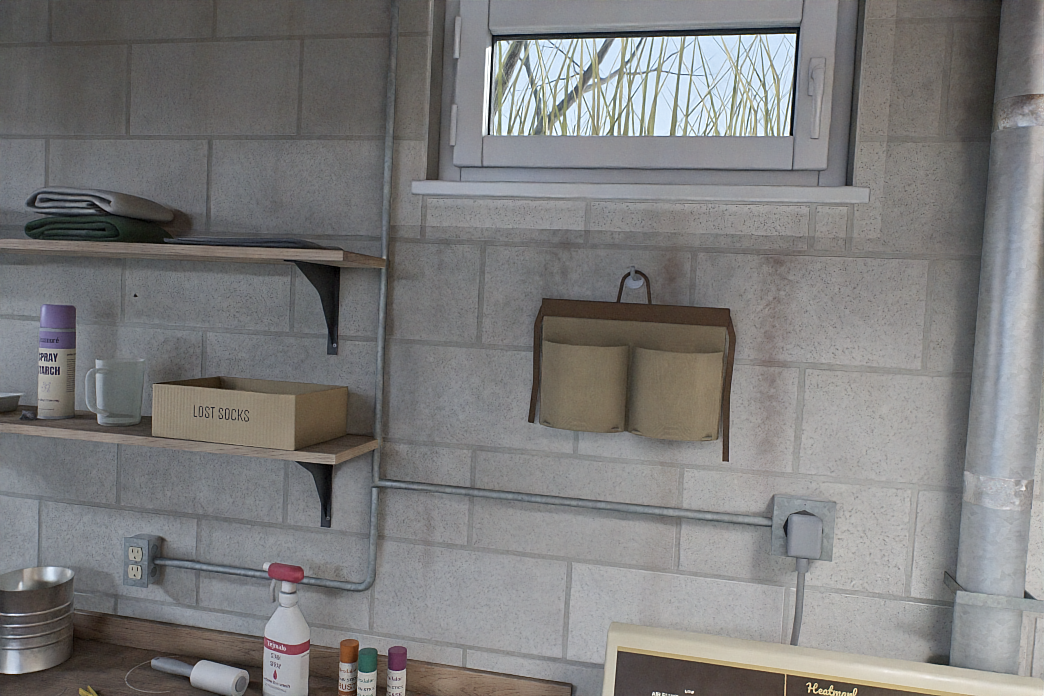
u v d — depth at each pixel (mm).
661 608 1521
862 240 1417
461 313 1583
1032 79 1253
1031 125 1255
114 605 1789
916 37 1386
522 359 1560
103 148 1745
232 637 1698
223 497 1716
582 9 1555
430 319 1598
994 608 1294
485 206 1564
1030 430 1279
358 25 1608
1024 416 1274
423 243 1595
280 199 1659
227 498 1714
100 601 1794
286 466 1683
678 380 1424
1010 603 1286
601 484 1537
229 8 1668
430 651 1627
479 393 1582
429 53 1580
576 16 1558
